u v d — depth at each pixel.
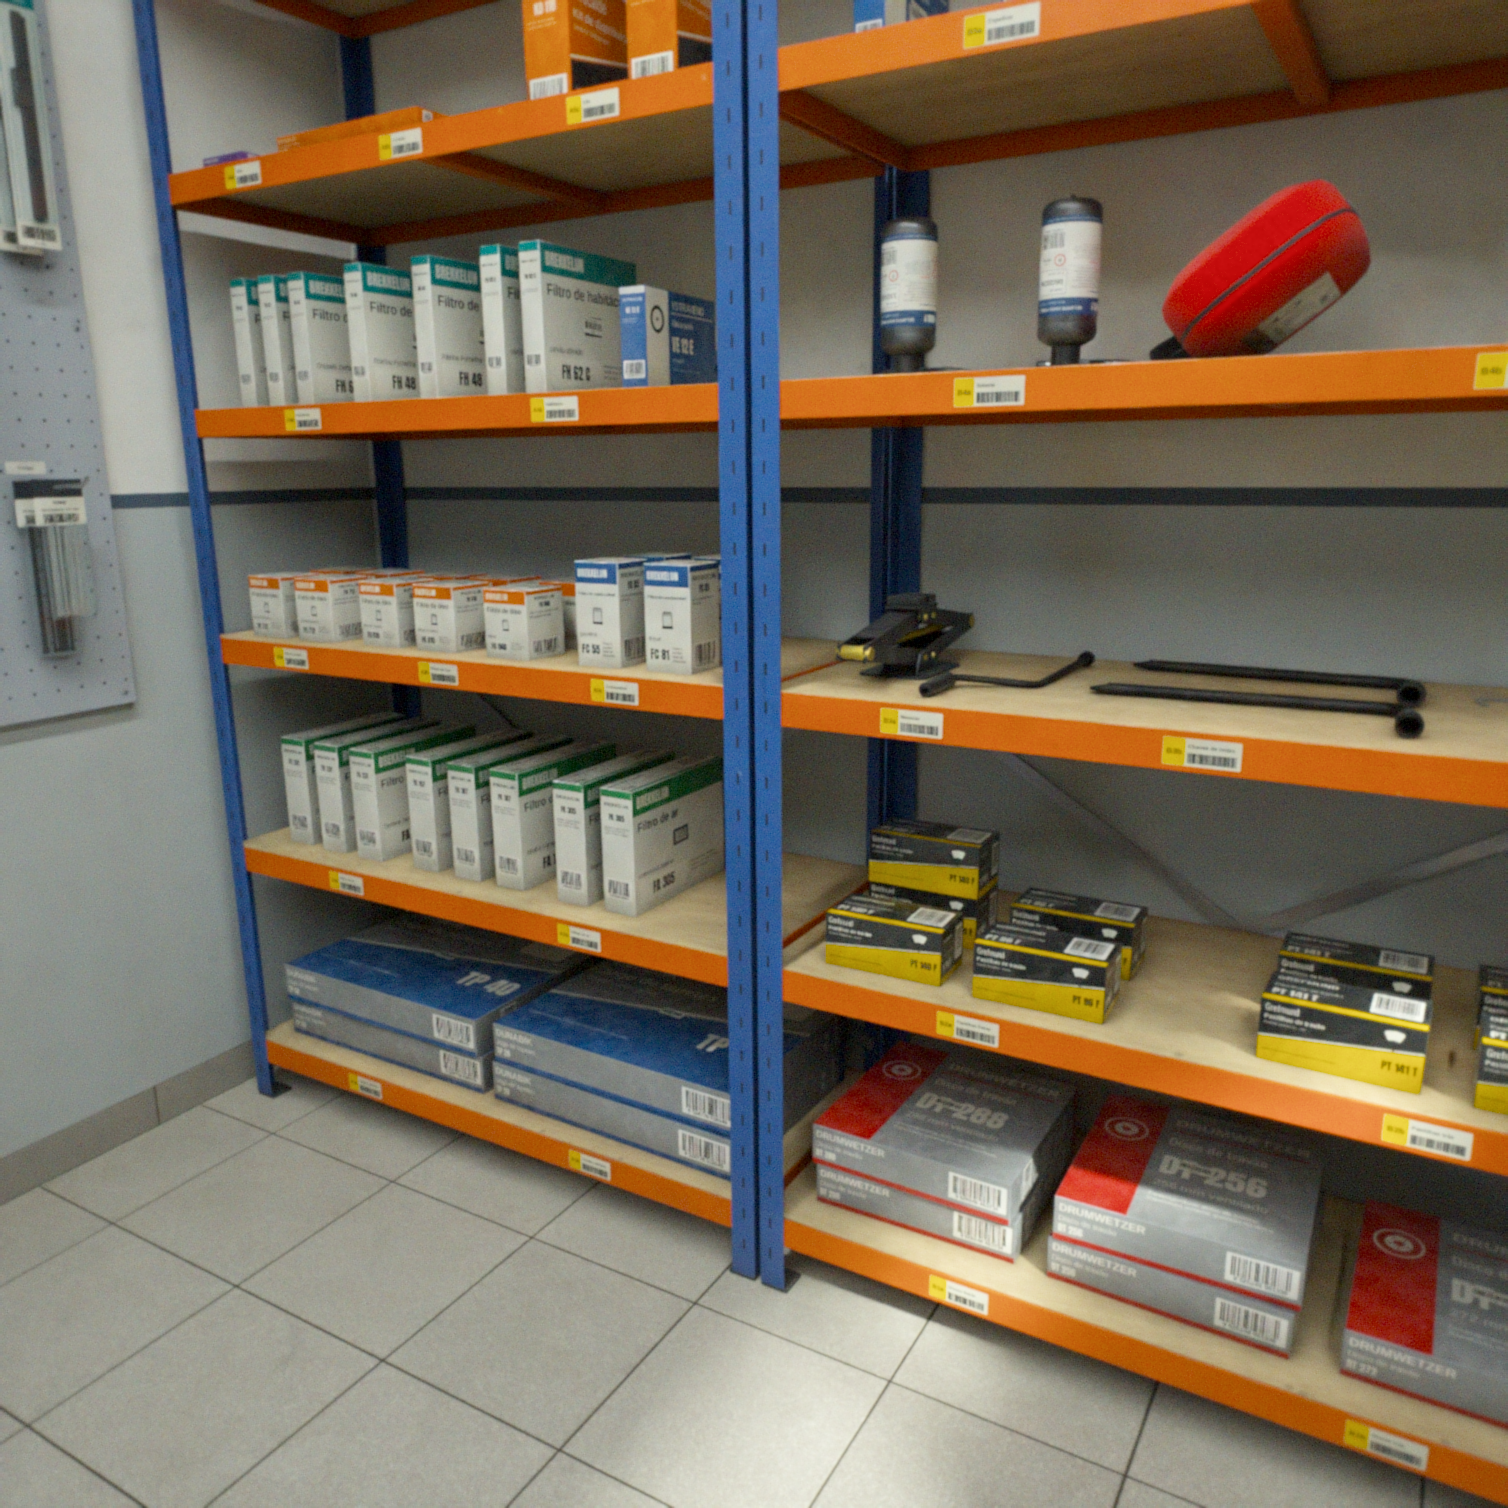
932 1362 1.591
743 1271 1.757
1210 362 1.196
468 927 2.415
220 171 1.843
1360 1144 1.718
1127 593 1.726
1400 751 1.185
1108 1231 1.513
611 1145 1.889
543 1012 2.036
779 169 1.849
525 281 1.673
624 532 2.150
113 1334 1.658
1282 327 1.330
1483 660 1.519
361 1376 1.578
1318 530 1.584
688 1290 1.734
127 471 2.001
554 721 2.325
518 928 1.851
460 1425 1.494
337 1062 2.162
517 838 1.903
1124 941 1.558
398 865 2.052
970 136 1.689
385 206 2.100
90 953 2.036
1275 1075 1.322
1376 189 1.475
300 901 2.406
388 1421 1.502
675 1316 1.682
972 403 1.325
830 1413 1.507
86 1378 1.578
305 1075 2.361
